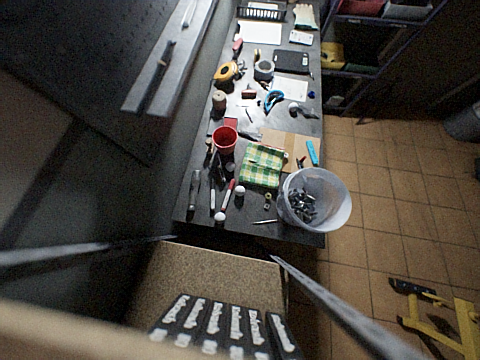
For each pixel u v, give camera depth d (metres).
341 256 1.346
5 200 0.182
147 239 0.441
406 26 1.038
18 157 0.186
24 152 0.191
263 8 1.002
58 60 0.195
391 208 1.489
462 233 1.412
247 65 0.910
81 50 0.218
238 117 0.780
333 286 1.270
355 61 1.440
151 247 0.465
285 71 0.893
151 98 0.297
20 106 0.181
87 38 0.223
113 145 0.314
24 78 0.171
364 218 1.456
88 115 0.241
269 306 0.416
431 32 1.279
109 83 0.266
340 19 1.063
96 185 0.291
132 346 0.093
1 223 0.181
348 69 1.372
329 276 1.295
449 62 1.444
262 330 0.328
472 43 1.297
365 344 0.183
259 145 0.680
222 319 0.340
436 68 1.506
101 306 0.350
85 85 0.230
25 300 0.215
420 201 1.513
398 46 1.400
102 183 0.303
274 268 0.447
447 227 1.429
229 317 0.352
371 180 1.586
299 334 1.164
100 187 0.300
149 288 0.430
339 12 1.049
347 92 1.891
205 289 0.429
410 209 1.486
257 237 1.398
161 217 0.559
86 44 0.223
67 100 0.211
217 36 0.857
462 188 1.558
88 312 0.319
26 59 0.169
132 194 0.391
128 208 0.385
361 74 1.387
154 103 0.300
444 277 1.293
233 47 0.878
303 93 0.834
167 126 0.469
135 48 0.308
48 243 0.231
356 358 1.119
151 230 0.507
